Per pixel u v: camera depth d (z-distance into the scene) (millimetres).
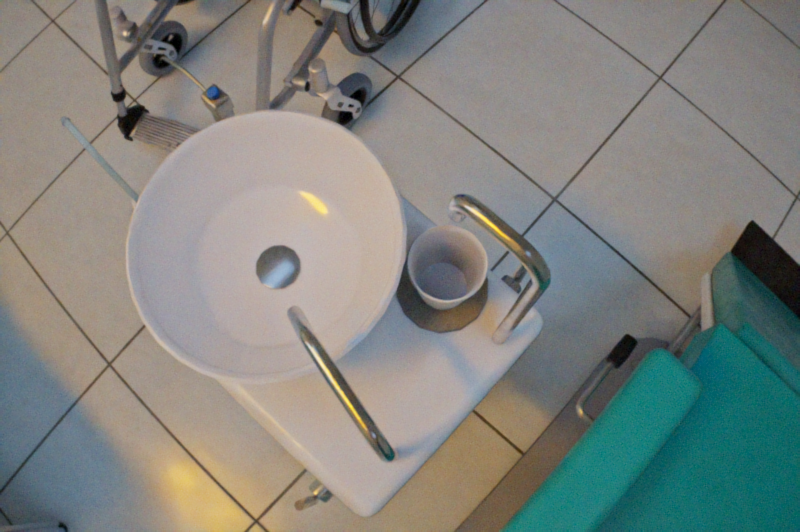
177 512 1201
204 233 545
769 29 1516
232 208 553
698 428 724
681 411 532
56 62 1499
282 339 522
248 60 1478
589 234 1352
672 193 1377
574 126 1422
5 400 1259
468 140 1412
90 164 1411
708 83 1460
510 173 1390
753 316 820
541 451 1211
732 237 1349
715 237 1349
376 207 508
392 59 1472
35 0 1568
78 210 1379
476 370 554
